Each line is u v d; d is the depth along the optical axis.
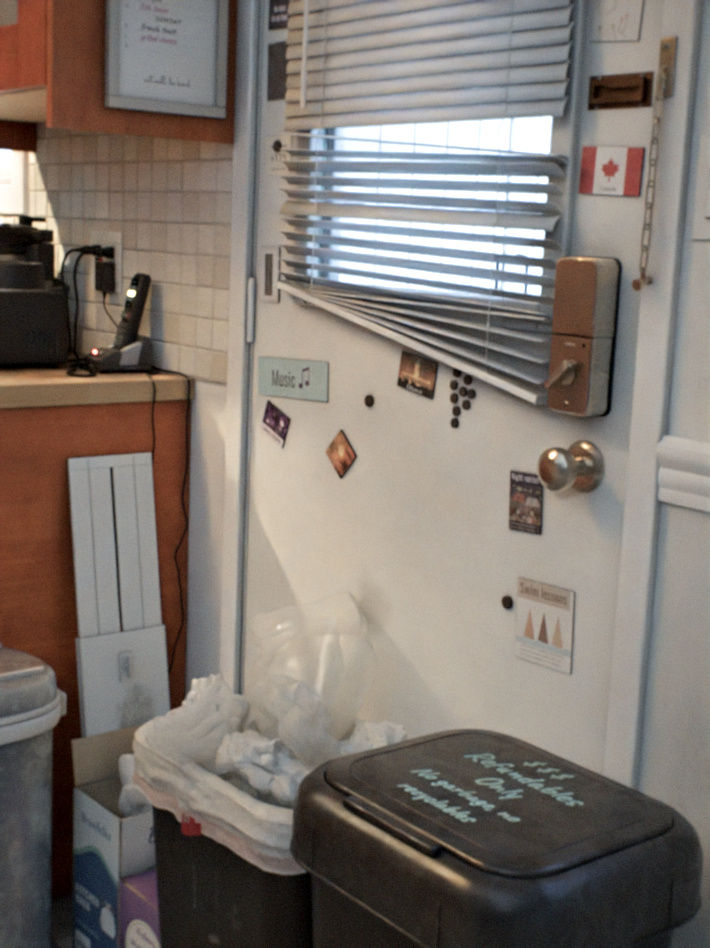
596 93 1.616
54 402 2.221
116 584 2.313
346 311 1.965
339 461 2.066
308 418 2.128
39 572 2.265
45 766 2.066
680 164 1.513
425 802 1.391
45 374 2.336
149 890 2.023
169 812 1.770
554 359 1.650
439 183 1.804
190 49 2.121
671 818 1.396
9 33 2.096
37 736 2.039
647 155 1.568
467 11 1.735
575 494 1.695
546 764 1.509
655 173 1.531
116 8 2.024
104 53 2.042
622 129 1.594
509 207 1.714
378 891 1.341
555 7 1.618
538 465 1.654
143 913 2.005
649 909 1.317
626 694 1.632
